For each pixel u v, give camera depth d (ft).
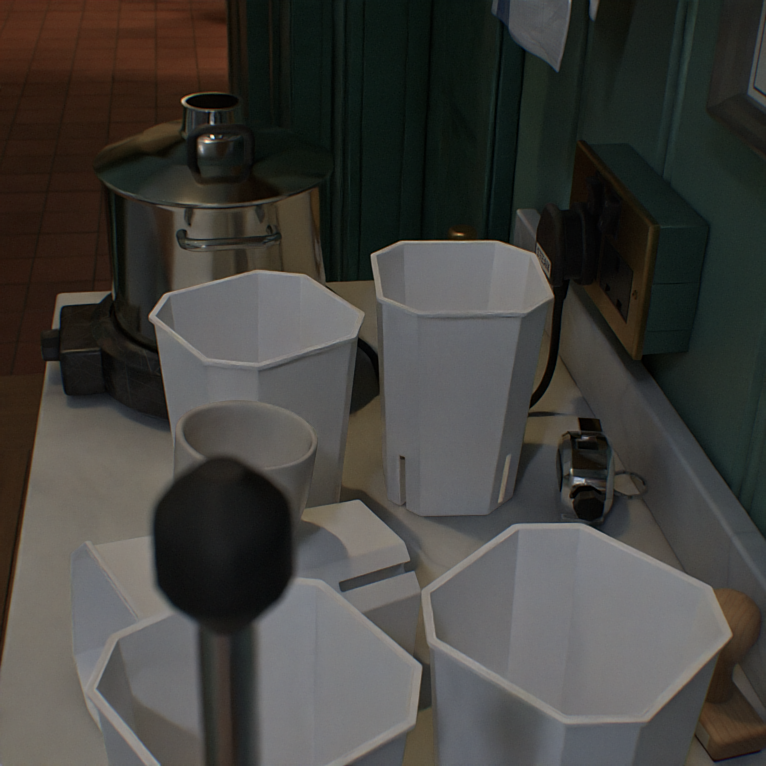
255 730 0.555
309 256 2.739
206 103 2.748
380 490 2.594
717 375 2.346
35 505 2.512
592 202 2.572
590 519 2.420
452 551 2.422
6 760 1.931
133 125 13.748
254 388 2.097
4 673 2.096
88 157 12.812
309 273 2.759
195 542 0.480
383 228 6.999
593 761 1.433
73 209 11.601
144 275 2.668
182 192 2.548
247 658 0.531
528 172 3.551
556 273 2.623
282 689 1.652
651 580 1.646
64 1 18.576
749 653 2.116
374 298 3.382
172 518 0.487
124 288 2.737
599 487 2.433
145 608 1.765
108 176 2.631
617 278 2.502
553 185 3.317
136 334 2.765
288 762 1.703
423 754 1.967
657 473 2.495
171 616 1.522
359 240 7.032
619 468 2.693
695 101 2.384
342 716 1.606
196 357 2.090
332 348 2.154
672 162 2.533
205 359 2.080
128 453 2.686
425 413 2.378
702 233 2.341
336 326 2.311
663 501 2.470
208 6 18.587
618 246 2.486
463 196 6.020
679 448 2.401
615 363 2.708
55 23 17.450
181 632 1.541
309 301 2.369
